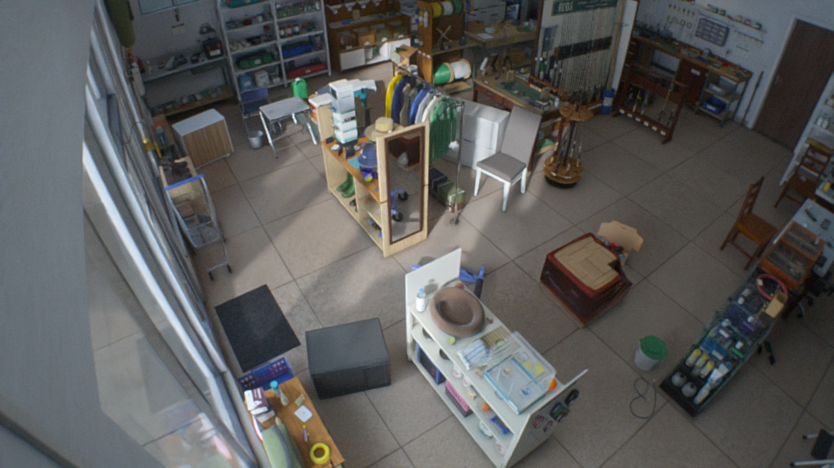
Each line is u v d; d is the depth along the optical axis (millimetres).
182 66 6601
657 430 3115
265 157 6108
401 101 4840
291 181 5659
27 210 599
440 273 3222
